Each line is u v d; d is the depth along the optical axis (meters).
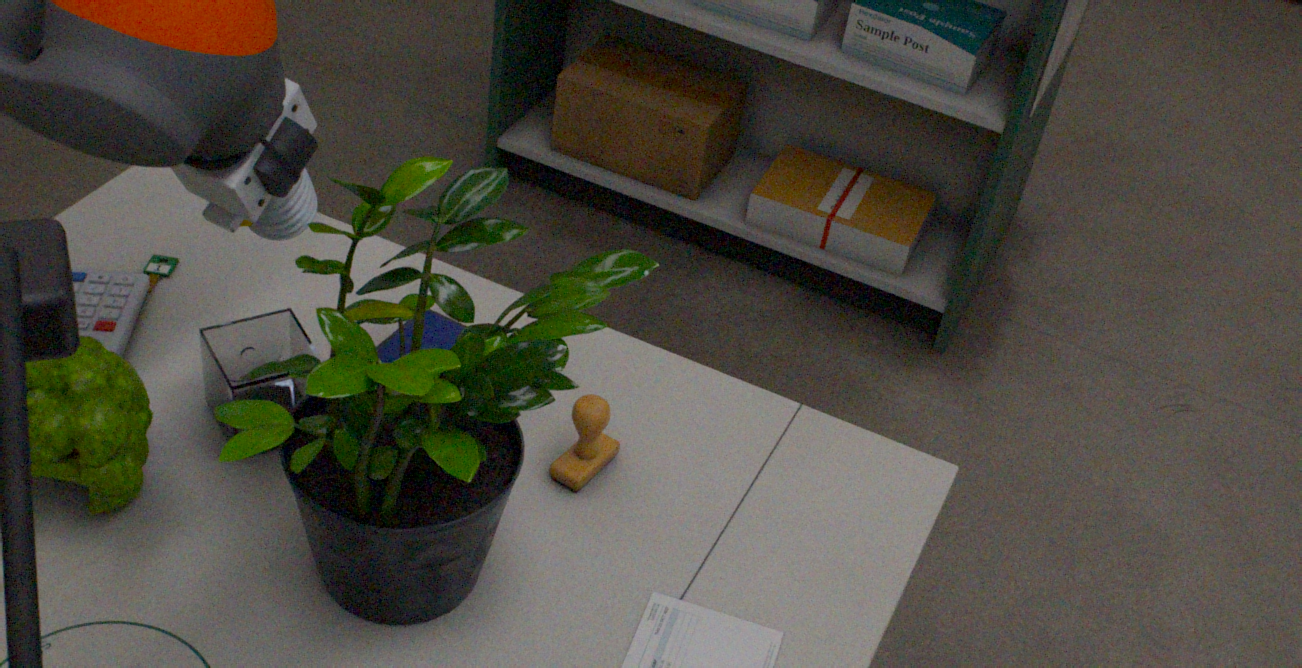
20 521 0.659
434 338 1.311
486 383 0.819
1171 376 2.679
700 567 1.166
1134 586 2.258
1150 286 2.894
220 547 1.109
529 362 0.846
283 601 1.079
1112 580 2.261
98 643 1.028
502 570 1.132
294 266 1.379
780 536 1.201
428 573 1.028
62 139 0.892
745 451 1.273
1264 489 2.476
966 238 2.747
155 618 1.051
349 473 1.029
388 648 1.061
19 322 0.702
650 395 1.311
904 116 2.695
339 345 0.793
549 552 1.153
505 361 0.849
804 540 1.202
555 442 1.248
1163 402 2.618
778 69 2.748
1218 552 2.342
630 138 2.689
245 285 1.347
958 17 2.403
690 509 1.210
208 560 1.098
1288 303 2.919
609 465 1.236
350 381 0.769
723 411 1.308
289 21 3.208
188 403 1.221
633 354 1.351
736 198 2.740
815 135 2.795
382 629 1.073
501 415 0.874
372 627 1.073
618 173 2.745
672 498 1.217
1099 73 3.571
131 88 0.851
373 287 0.979
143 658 1.024
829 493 1.248
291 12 3.240
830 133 2.779
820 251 2.647
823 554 1.193
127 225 1.390
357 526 0.974
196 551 1.103
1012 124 2.332
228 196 1.058
